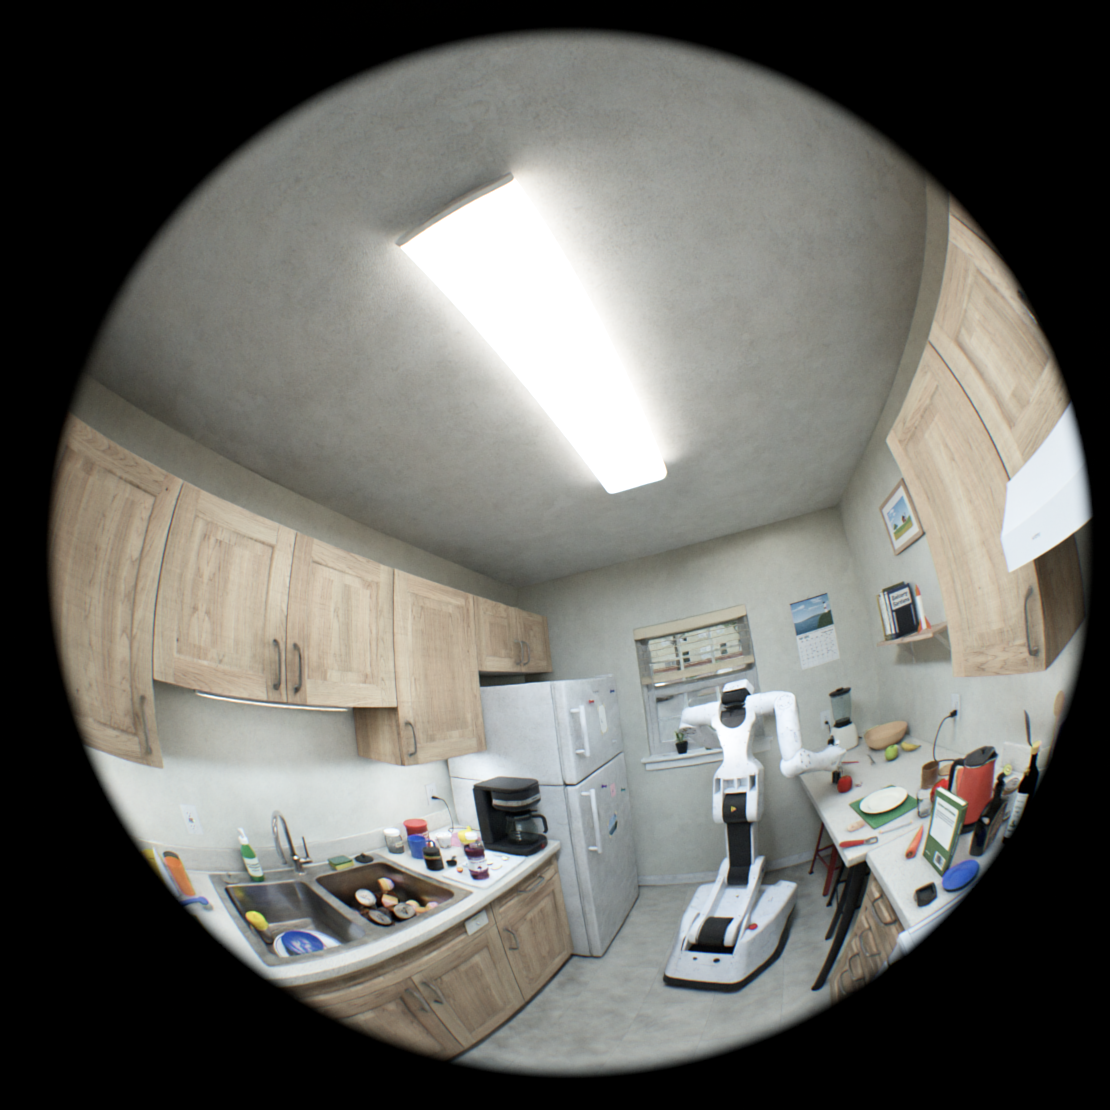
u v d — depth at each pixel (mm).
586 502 1688
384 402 919
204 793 451
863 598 1783
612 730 1882
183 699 538
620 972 779
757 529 2225
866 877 792
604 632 2466
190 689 581
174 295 233
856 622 1768
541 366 824
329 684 904
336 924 435
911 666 1144
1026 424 153
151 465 404
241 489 948
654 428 1221
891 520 1242
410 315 669
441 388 924
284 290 458
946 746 686
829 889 873
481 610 1805
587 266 623
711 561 2303
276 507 1111
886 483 1235
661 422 1191
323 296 528
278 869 529
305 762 921
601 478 1367
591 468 1311
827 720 1670
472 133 266
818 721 1702
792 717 1068
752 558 2191
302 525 1231
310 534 1265
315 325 594
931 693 913
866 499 1510
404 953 394
